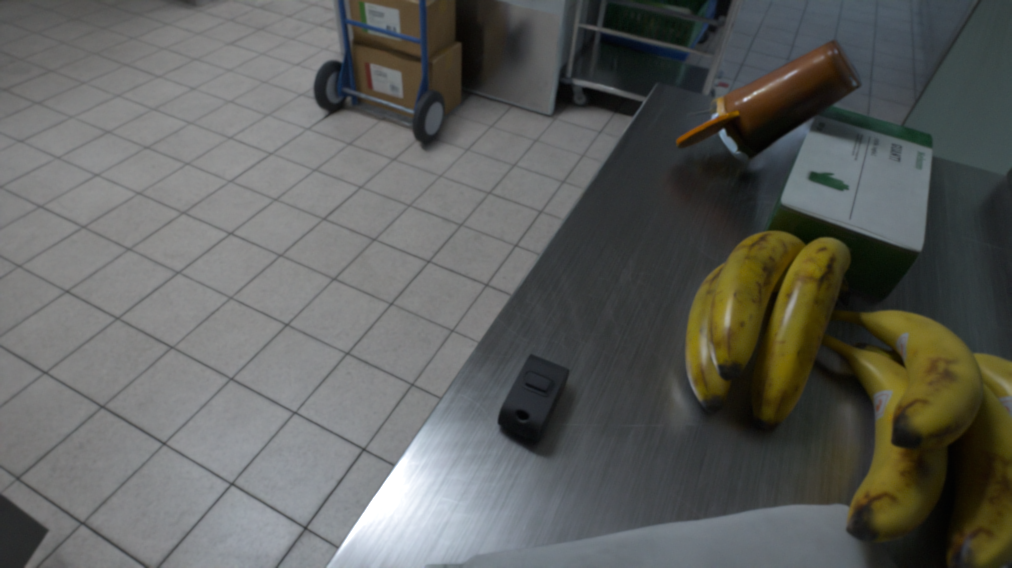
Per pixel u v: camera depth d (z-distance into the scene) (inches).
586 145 89.31
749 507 14.93
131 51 102.64
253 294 63.76
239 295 63.54
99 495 47.34
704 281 19.35
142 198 74.26
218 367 56.78
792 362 15.90
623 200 23.95
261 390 55.21
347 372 57.22
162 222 71.24
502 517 14.38
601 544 13.51
